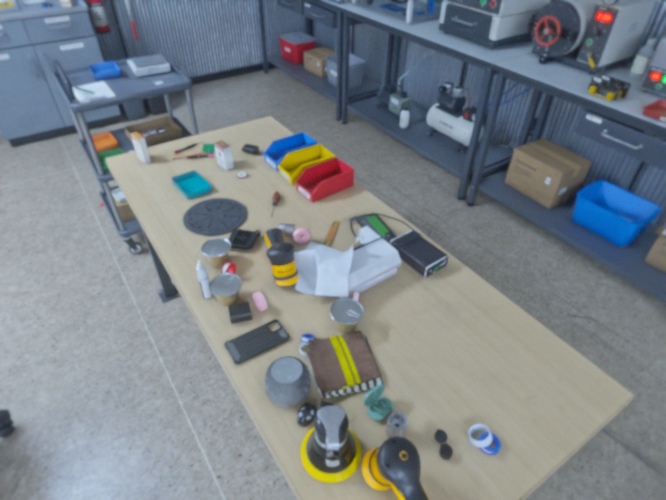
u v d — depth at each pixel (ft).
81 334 6.935
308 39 14.388
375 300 4.156
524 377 3.549
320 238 4.832
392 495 2.878
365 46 13.857
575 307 7.459
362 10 10.432
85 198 9.710
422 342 3.798
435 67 11.826
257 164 5.996
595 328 7.125
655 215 7.555
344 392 3.393
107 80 7.336
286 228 4.772
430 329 3.904
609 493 5.256
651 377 6.453
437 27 9.416
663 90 6.589
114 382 6.305
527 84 7.505
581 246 7.833
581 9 7.121
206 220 5.018
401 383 3.497
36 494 5.186
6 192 9.854
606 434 5.800
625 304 7.521
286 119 12.775
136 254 8.351
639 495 5.243
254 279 4.349
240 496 5.192
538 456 3.076
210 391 6.213
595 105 6.594
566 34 7.233
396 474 2.629
